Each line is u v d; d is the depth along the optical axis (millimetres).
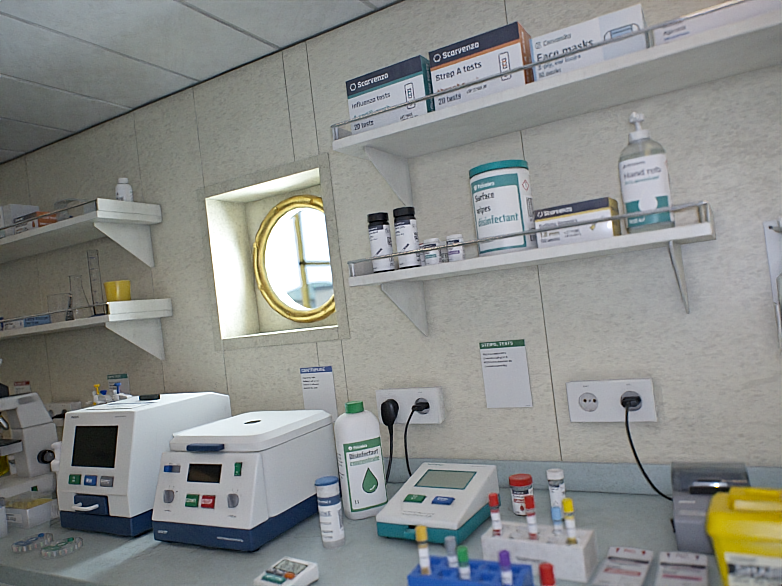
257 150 1653
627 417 1106
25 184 2204
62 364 2142
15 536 1405
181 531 1195
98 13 1311
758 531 700
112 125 1949
